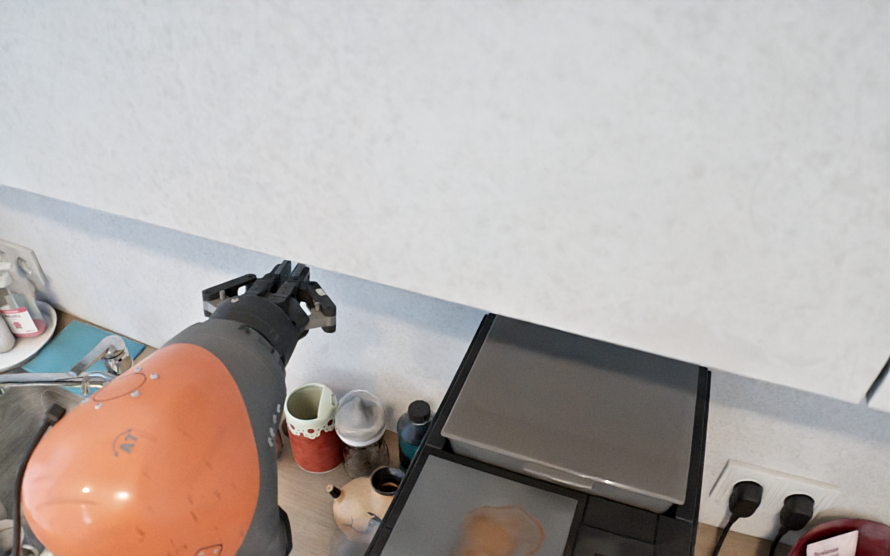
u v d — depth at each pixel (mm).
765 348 258
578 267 270
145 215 362
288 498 868
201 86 285
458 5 218
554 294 284
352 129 269
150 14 269
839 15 172
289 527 399
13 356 1067
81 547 272
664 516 494
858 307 228
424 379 860
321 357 919
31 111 345
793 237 223
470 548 473
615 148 230
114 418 302
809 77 187
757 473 721
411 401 902
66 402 1047
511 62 224
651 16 196
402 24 230
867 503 697
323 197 300
